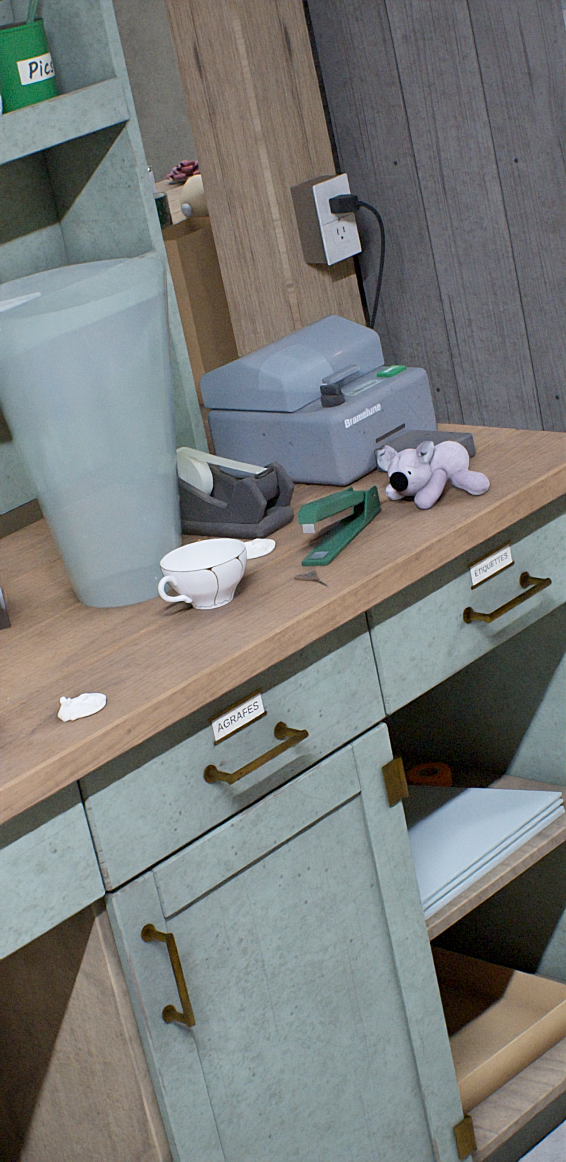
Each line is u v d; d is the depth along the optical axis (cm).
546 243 318.0
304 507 265.9
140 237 290.3
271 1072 262.0
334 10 327.8
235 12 316.5
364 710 265.9
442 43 316.8
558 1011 311.9
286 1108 264.5
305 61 326.9
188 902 249.0
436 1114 283.1
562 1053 310.7
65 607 270.1
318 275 333.1
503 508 275.3
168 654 249.6
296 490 294.4
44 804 233.1
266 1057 261.2
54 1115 265.0
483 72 313.9
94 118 279.1
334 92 333.9
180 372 294.9
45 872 234.1
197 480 284.5
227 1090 257.2
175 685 241.0
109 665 250.0
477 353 334.6
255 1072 260.1
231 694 250.4
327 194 325.7
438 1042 281.8
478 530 272.4
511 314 327.3
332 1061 269.3
